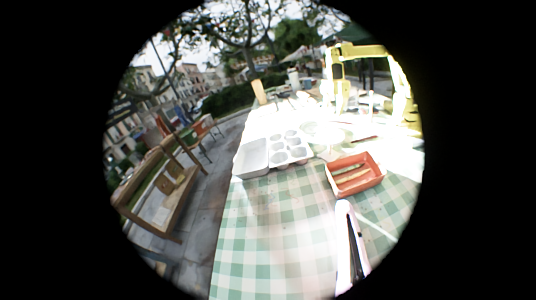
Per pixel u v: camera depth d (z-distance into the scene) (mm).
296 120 489
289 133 382
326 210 180
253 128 577
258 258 153
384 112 315
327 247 132
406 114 175
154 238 966
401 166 159
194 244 848
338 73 187
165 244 881
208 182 1557
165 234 756
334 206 179
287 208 213
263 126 548
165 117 4821
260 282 119
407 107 153
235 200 270
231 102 4239
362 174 191
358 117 352
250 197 264
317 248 137
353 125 329
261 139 401
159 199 1640
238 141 2236
